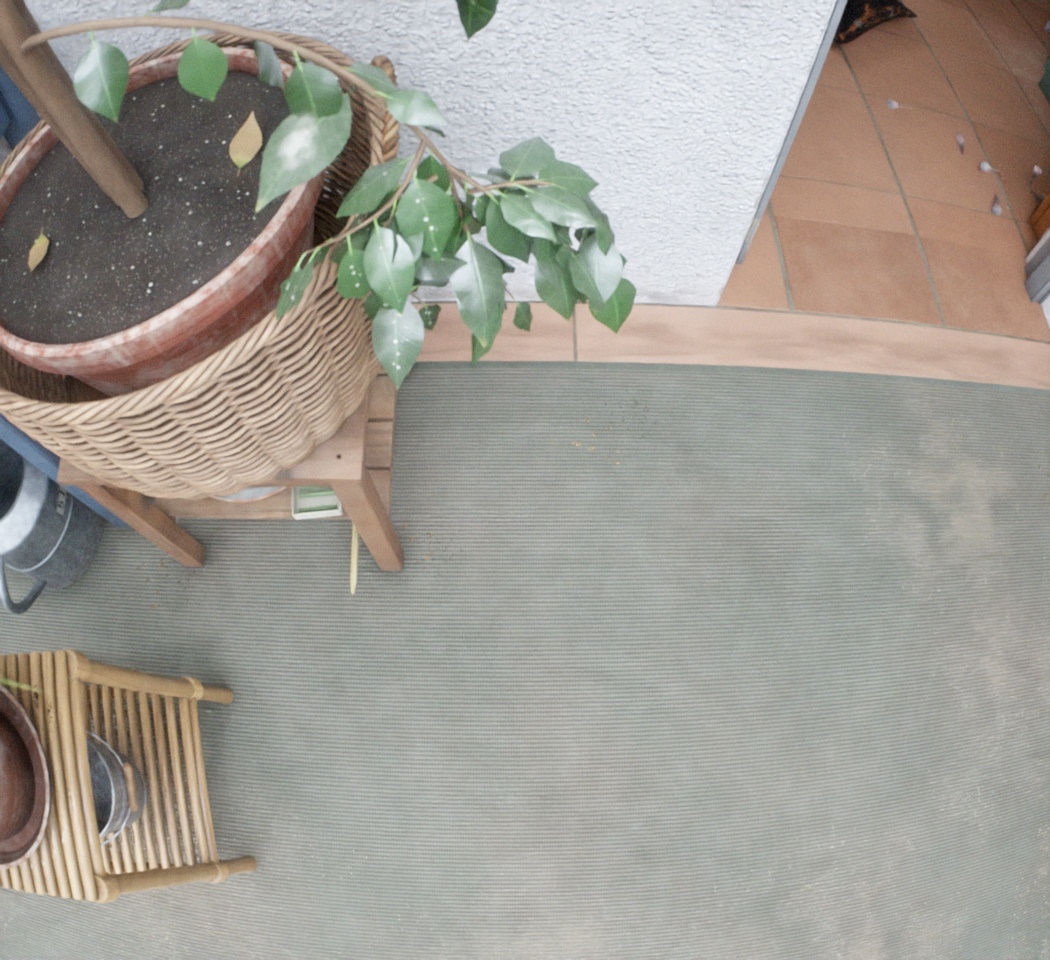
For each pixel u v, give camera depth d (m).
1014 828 1.036
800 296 1.339
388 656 1.122
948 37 1.690
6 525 0.943
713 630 1.145
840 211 1.412
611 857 1.037
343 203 0.471
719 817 1.057
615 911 1.010
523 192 0.520
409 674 1.115
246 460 0.680
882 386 1.283
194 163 0.599
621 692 1.114
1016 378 1.310
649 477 1.217
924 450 1.247
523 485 1.208
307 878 1.012
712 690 1.117
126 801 0.806
